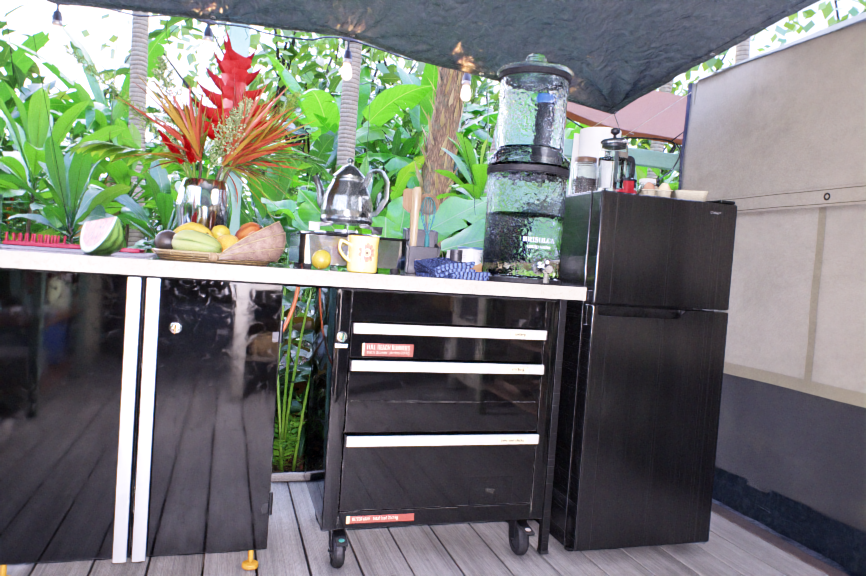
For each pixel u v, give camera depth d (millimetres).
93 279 1655
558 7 2482
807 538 2300
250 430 1789
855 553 2117
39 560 1655
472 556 2047
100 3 2518
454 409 1949
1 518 1625
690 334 2119
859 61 2226
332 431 1847
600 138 2409
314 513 2299
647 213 2047
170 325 1712
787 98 2499
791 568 2124
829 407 2267
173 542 1747
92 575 1768
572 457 2080
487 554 2069
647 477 2102
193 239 1742
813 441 2322
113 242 1649
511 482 2017
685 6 2447
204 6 2542
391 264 2019
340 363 1843
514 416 2008
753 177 2642
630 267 2040
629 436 2074
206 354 1744
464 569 1956
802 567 2137
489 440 1961
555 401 2080
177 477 1740
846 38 2278
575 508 2045
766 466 2513
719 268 2138
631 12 2520
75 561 1838
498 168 1945
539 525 2113
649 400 2088
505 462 2007
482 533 2229
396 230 3231
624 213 2023
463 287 1850
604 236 2007
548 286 1928
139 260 1601
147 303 1666
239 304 1762
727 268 2147
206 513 1767
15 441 1624
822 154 2338
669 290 2087
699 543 2191
